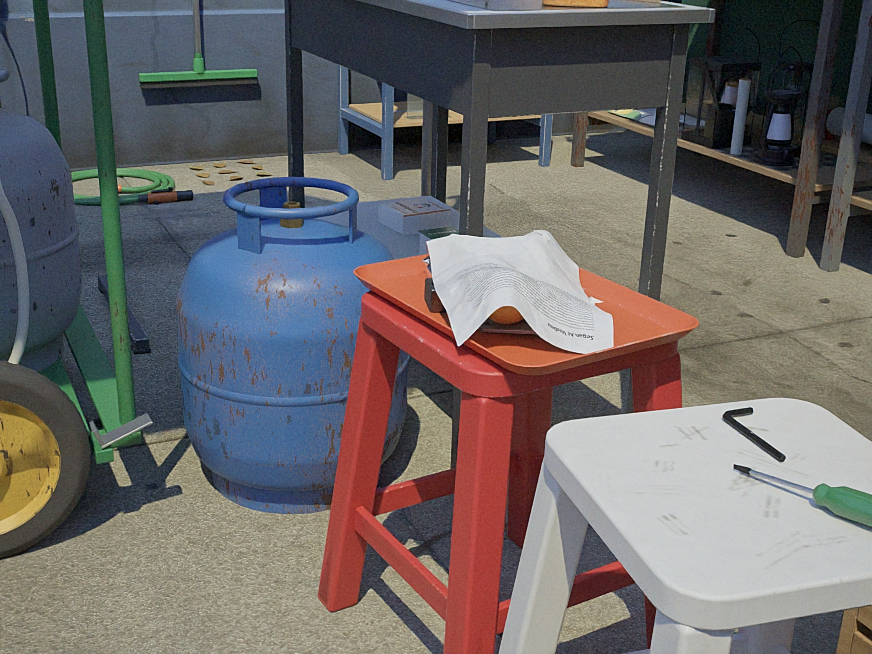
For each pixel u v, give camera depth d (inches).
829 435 39.85
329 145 159.68
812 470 37.36
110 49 142.22
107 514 66.86
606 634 57.33
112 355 89.34
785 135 123.75
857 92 107.86
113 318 62.52
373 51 74.12
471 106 62.06
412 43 68.36
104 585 60.11
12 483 61.17
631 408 75.78
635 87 66.47
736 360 91.96
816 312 103.27
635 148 168.58
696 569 31.65
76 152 144.81
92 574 61.03
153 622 57.22
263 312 61.53
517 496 63.06
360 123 150.44
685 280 110.89
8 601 58.54
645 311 50.46
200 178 143.97
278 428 63.56
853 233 128.38
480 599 46.89
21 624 56.76
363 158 157.26
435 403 82.63
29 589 59.58
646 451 38.31
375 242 67.68
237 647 55.53
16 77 138.56
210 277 63.12
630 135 177.68
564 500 39.44
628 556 33.17
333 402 63.64
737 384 87.40
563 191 142.87
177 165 150.27
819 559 32.31
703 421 40.64
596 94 65.46
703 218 132.63
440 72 65.37
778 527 33.90
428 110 102.32
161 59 145.39
